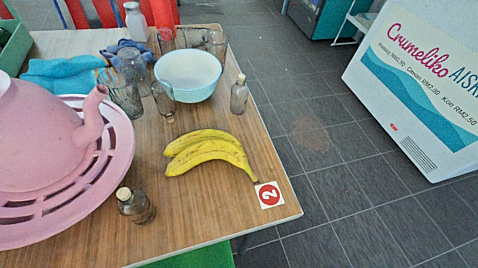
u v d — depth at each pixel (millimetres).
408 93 1285
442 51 1088
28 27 1897
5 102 216
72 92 471
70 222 256
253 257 975
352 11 2037
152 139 434
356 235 1076
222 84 556
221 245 604
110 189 283
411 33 1213
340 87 1802
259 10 2561
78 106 369
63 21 1907
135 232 328
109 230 326
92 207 269
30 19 1975
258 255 982
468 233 1137
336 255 1012
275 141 1392
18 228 250
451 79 1072
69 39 611
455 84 1060
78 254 304
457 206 1228
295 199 385
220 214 357
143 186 373
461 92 1043
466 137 1054
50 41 597
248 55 1960
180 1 2508
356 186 1246
